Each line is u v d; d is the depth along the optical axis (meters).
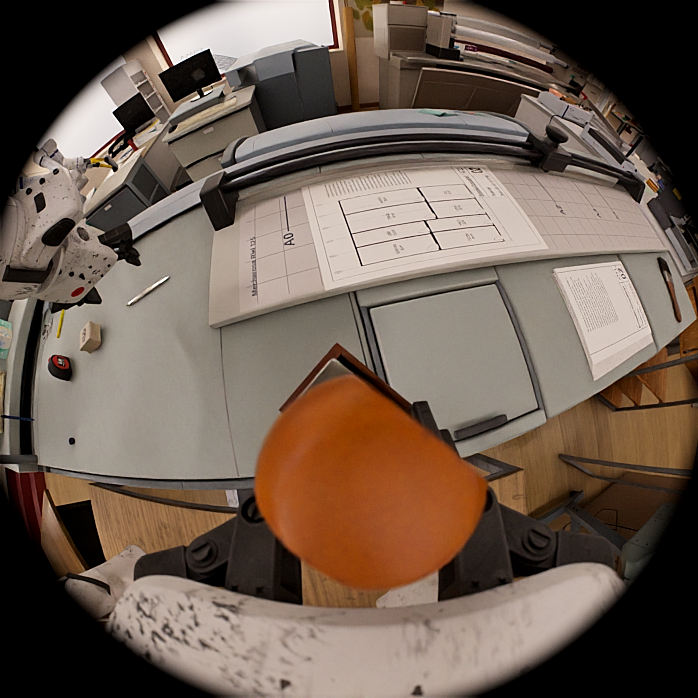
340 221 0.357
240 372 0.329
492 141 0.338
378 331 0.327
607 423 1.085
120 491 0.400
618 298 0.292
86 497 1.251
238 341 0.342
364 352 0.321
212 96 0.946
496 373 0.296
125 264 0.435
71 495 1.256
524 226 0.331
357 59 1.570
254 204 0.391
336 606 0.297
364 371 0.105
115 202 1.118
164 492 1.256
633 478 0.813
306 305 0.347
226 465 0.296
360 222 0.353
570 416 1.154
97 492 0.382
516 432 0.271
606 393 1.088
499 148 0.323
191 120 0.917
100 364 0.366
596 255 0.329
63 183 0.077
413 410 0.085
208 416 0.316
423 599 0.238
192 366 0.339
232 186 0.340
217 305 0.338
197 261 0.396
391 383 0.307
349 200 0.369
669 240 0.477
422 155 0.431
